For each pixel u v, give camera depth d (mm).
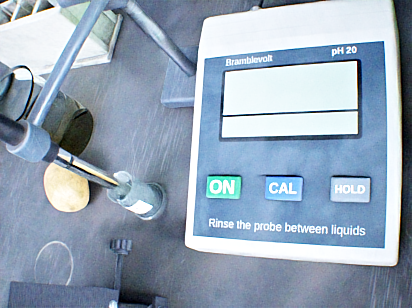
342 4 308
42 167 482
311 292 307
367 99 285
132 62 473
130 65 473
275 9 334
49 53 500
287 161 306
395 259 264
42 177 477
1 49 504
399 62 313
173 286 358
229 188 319
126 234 398
